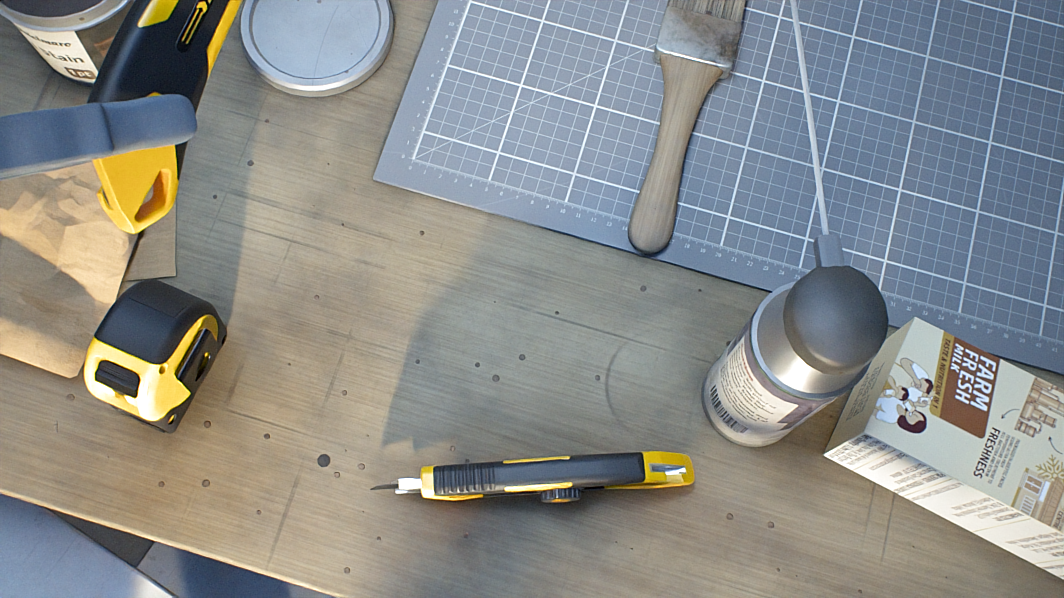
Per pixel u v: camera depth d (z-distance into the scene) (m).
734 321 0.632
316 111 0.666
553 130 0.662
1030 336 0.631
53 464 0.597
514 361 0.621
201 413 0.607
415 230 0.644
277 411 0.609
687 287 0.638
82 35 0.607
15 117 0.337
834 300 0.451
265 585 1.436
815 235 0.646
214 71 0.672
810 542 0.595
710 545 0.593
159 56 0.386
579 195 0.650
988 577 0.592
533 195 0.649
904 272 0.640
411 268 0.637
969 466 0.537
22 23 0.596
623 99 0.670
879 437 0.540
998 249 0.646
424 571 0.585
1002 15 0.696
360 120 0.665
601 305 0.633
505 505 0.596
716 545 0.593
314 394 0.612
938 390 0.548
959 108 0.674
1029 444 0.541
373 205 0.648
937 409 0.545
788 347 0.479
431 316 0.628
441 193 0.648
